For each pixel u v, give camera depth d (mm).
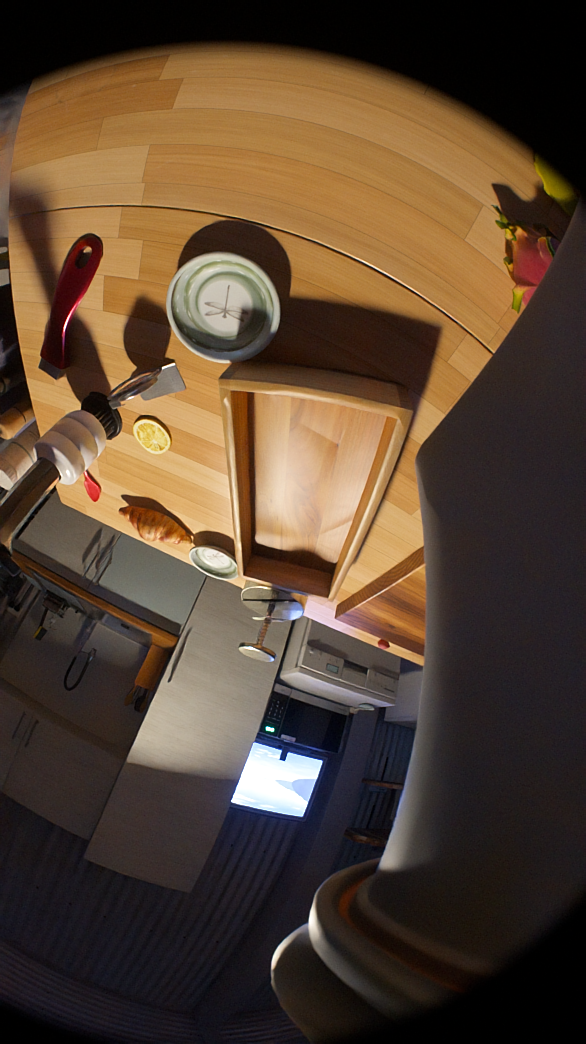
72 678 1548
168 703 1203
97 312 232
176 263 177
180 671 1283
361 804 1521
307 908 927
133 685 1625
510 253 68
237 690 1299
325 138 57
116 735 1461
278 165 88
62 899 810
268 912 970
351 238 123
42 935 549
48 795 979
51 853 982
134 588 1413
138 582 1432
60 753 1104
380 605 421
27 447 432
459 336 145
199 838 927
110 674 1621
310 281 163
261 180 102
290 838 1337
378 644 561
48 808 944
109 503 527
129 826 893
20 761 1019
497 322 118
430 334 157
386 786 1361
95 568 1409
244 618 1474
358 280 149
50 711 1383
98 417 354
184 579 1497
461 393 180
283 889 1062
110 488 486
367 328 177
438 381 183
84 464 314
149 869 800
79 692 1522
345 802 1346
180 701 1219
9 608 1623
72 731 1231
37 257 178
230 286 180
